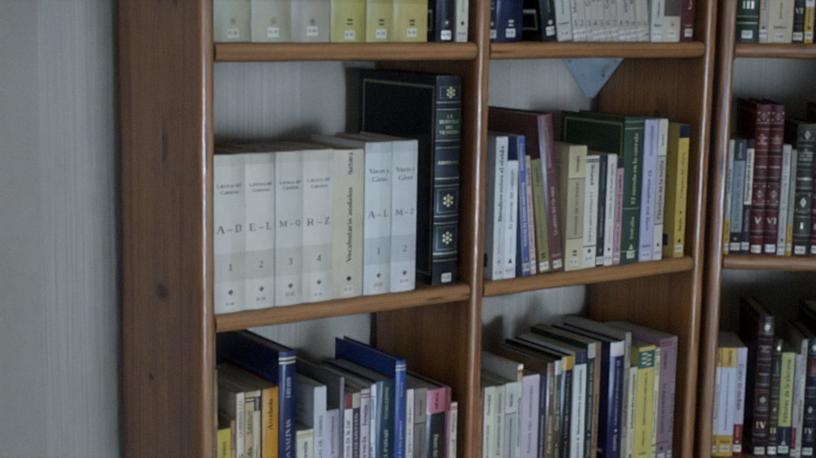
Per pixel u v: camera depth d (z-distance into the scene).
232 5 1.696
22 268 1.853
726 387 2.275
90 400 1.936
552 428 2.101
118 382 1.956
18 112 1.820
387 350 2.149
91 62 1.867
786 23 2.179
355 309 1.854
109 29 1.875
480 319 1.977
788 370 2.268
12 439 1.879
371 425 1.906
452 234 1.946
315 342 2.135
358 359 2.001
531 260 2.032
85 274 1.905
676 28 2.133
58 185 1.865
